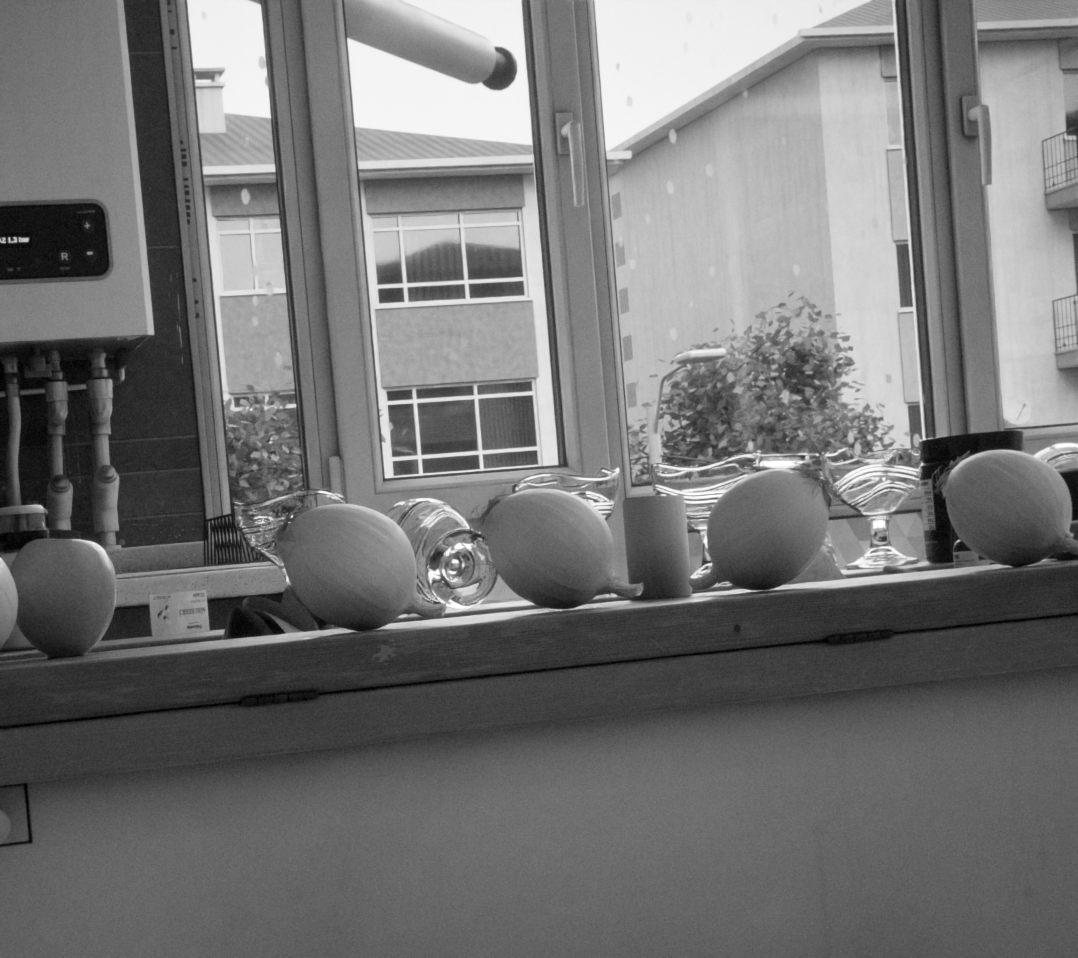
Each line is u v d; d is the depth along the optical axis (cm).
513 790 143.5
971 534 158.2
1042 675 154.4
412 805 141.6
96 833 135.8
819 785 149.7
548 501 149.8
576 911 144.7
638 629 143.1
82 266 305.7
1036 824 154.3
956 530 160.1
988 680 153.3
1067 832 155.0
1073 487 188.7
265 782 138.8
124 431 337.4
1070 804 155.0
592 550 149.0
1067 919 155.0
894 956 151.2
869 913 150.7
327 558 141.2
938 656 149.2
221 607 253.2
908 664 148.5
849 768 150.3
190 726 134.8
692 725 147.1
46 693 132.3
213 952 137.9
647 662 143.4
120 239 307.2
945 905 152.3
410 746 141.5
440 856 142.1
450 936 142.3
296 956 139.4
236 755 135.6
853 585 147.8
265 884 138.8
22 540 191.9
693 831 147.1
